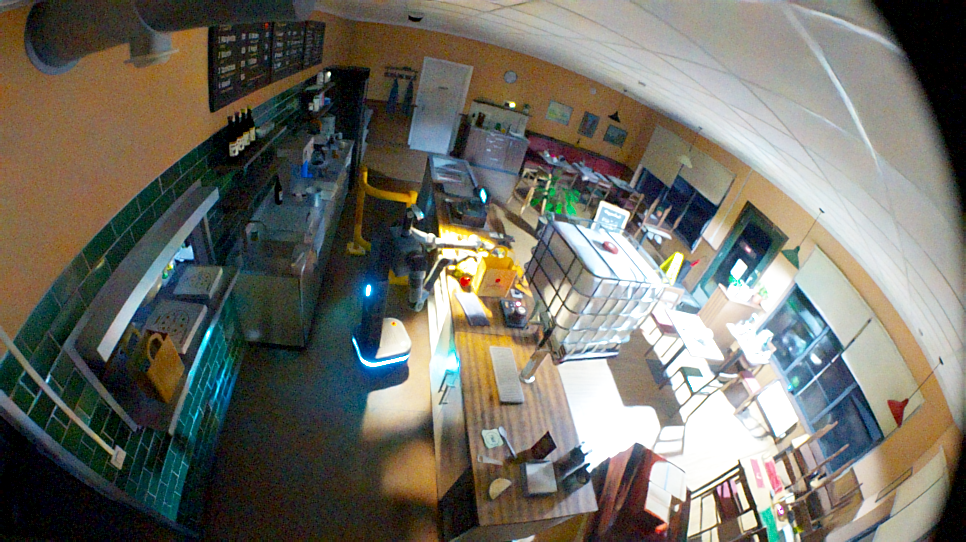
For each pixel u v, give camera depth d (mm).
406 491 2333
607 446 2868
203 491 1910
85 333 845
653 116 6110
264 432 2406
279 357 2906
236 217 2298
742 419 3413
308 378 2827
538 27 1811
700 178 4973
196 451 1861
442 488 2145
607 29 1060
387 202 5175
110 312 934
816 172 919
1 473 1154
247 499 2023
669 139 5691
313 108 3364
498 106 6310
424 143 7166
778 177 2611
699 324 3367
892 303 1400
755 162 3131
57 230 662
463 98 6382
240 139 1751
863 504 1309
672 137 5590
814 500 1756
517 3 1211
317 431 2519
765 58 381
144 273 1098
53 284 679
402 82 6091
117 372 1345
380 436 2603
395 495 2297
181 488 1604
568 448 1769
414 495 2322
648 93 3389
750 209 3914
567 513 1496
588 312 2975
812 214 2668
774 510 1697
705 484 2399
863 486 1459
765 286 3600
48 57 354
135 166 1021
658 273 5653
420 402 2887
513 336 2306
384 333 3003
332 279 3729
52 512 1335
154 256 1174
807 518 1525
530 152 7175
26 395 556
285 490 2144
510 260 2318
